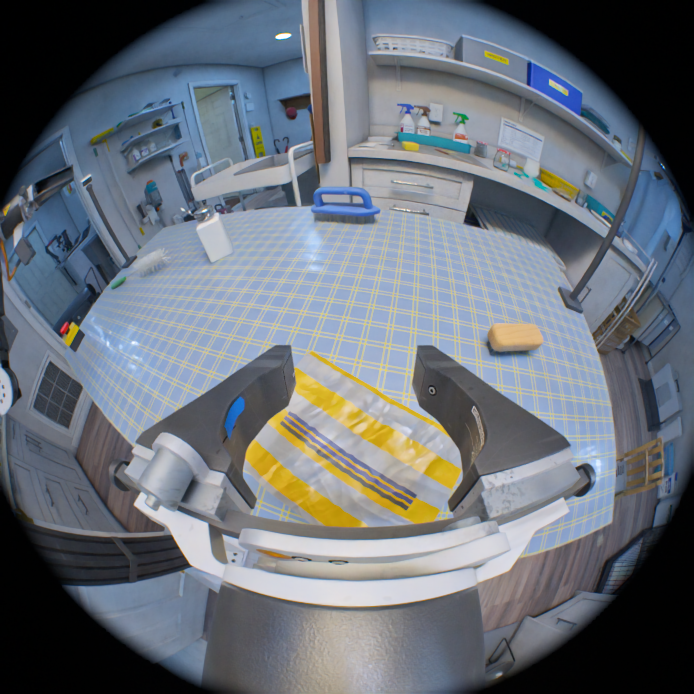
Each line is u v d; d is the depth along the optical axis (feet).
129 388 0.860
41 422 1.445
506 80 0.860
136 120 1.788
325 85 1.276
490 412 0.215
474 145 2.566
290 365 0.378
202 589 1.435
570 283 2.748
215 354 0.953
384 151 1.994
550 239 3.268
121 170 2.628
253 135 7.102
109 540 0.338
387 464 0.651
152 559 0.476
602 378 0.712
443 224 1.537
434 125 2.541
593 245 1.908
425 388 0.333
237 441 0.247
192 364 0.929
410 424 0.715
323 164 2.290
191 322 1.083
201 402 0.239
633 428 2.018
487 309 1.020
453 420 0.280
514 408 0.214
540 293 1.090
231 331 1.023
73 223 4.709
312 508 0.595
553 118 1.152
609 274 1.869
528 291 1.098
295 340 0.971
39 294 3.600
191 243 1.677
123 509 2.118
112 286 1.462
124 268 1.743
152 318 1.145
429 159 1.929
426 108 2.129
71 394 2.739
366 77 1.870
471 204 3.608
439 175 2.133
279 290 1.158
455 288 1.109
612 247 1.489
